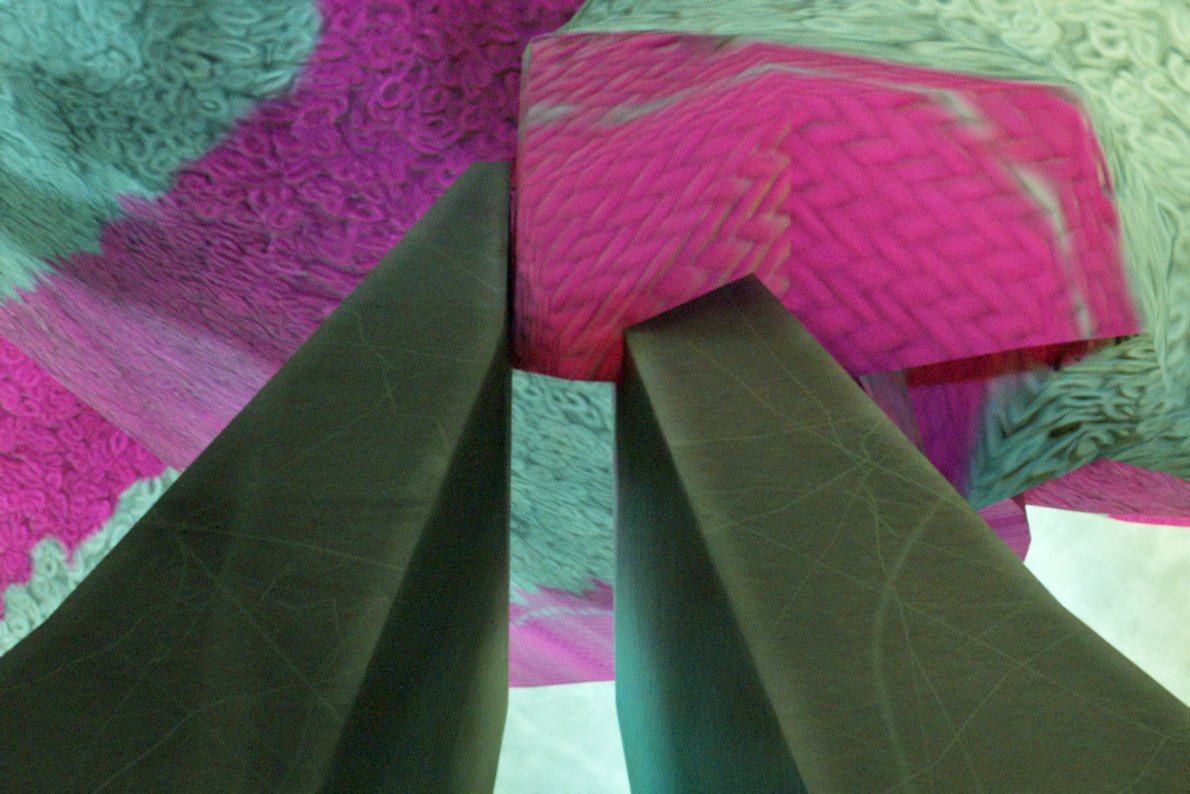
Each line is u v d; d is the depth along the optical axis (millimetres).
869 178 113
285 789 81
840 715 86
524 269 114
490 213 118
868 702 87
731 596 92
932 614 91
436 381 104
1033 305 114
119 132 150
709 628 96
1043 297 114
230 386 184
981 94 115
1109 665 89
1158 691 88
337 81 146
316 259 156
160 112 148
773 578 93
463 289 112
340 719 84
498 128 149
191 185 153
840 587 93
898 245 113
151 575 91
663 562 104
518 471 171
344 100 147
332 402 103
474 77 147
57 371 219
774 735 86
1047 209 114
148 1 143
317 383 104
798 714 86
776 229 114
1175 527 279
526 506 176
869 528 96
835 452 101
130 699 85
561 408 164
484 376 105
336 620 89
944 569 94
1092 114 116
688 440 101
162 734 83
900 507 98
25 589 245
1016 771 84
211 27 144
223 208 154
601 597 186
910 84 115
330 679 86
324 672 87
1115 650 90
